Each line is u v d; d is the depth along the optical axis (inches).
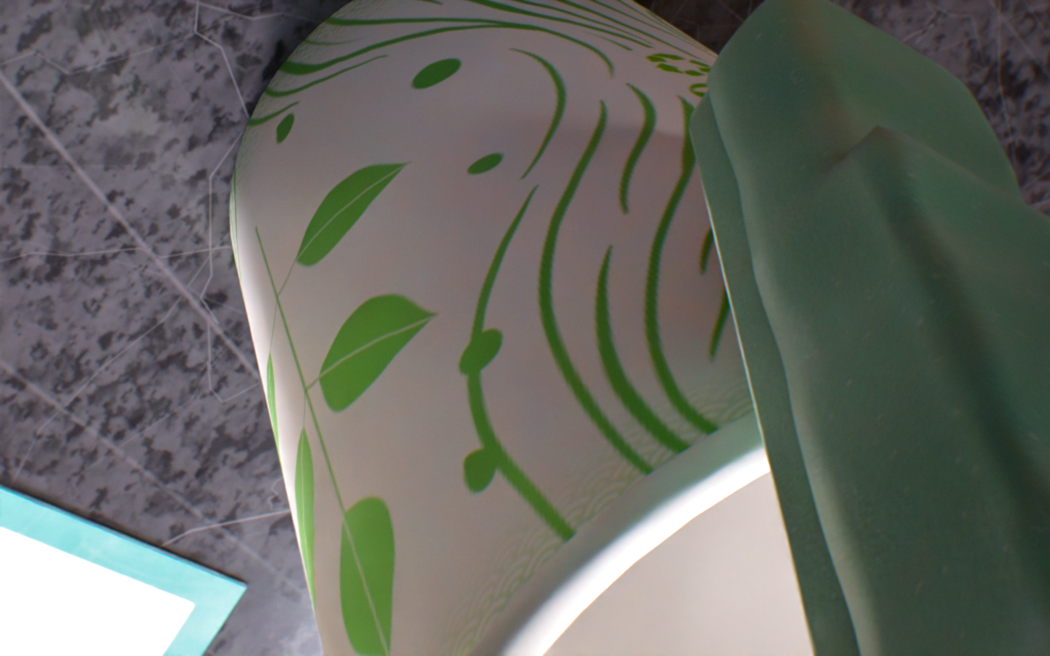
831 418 4.32
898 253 4.48
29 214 9.83
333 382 7.77
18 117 9.64
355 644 6.93
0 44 9.50
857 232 4.73
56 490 10.39
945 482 3.83
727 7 10.22
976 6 10.52
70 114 9.69
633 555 5.76
